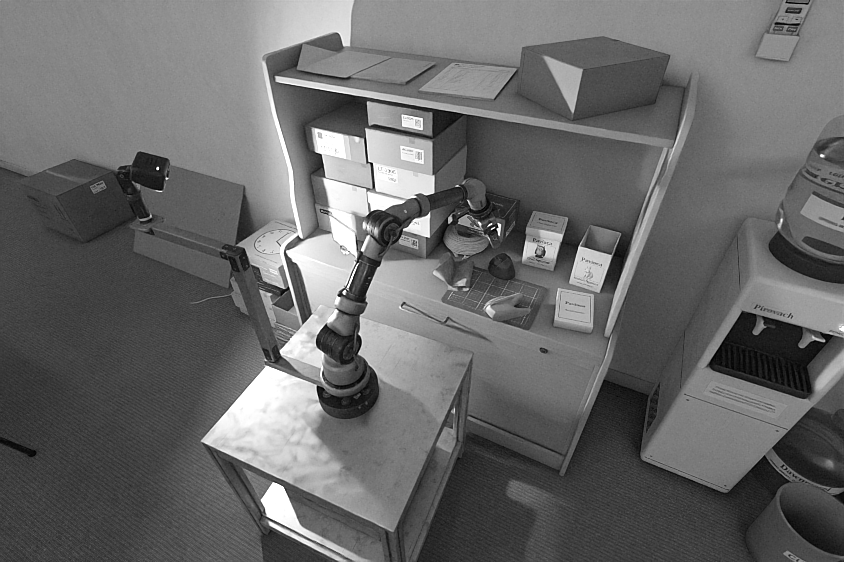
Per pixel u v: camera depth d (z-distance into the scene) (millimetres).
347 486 1051
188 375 2058
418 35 1499
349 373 1122
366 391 1194
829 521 1380
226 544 1511
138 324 2311
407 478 1065
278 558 1477
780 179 1272
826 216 1007
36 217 3118
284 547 1503
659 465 1680
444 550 1493
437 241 1667
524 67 1134
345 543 1375
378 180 1491
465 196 1174
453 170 1505
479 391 1666
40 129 3070
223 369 2083
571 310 1360
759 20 1095
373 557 1345
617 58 1030
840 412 1429
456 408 1520
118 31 2146
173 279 2590
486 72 1324
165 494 1640
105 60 2318
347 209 1638
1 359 2136
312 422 1182
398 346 1385
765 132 1223
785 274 1116
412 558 1352
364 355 1358
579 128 1026
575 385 1409
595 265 1412
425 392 1253
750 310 1164
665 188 999
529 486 1656
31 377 2053
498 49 1410
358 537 1387
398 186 1467
